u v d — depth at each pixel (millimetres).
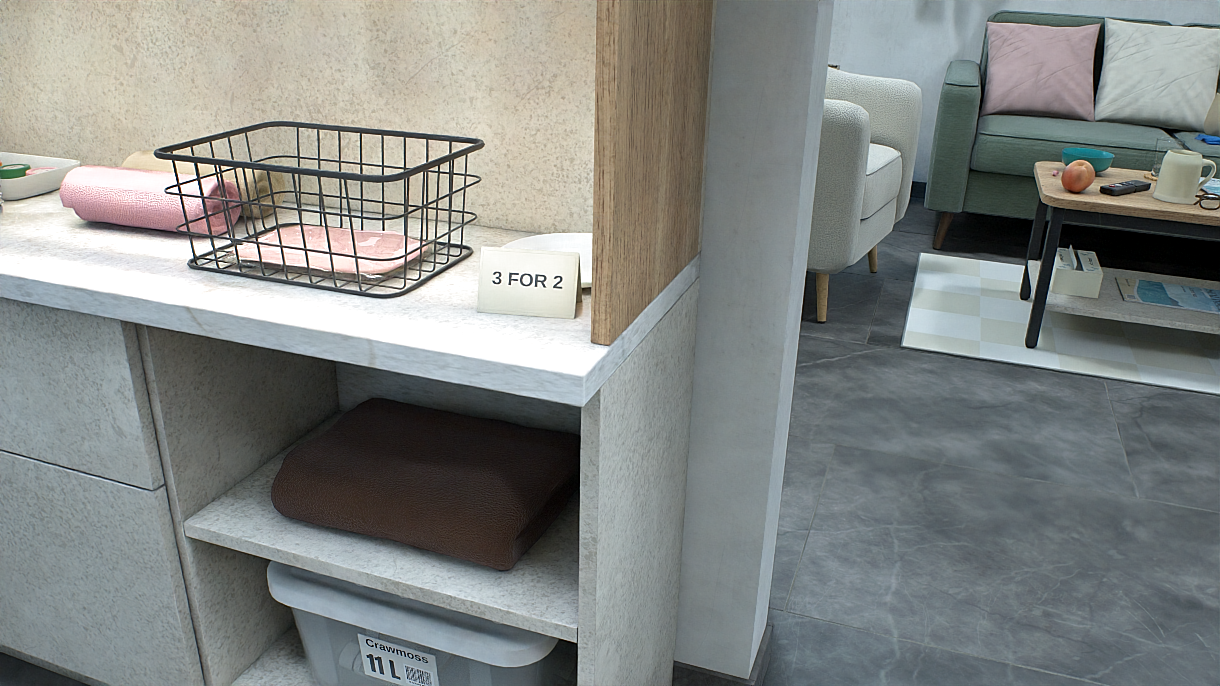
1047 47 3402
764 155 1010
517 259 861
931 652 1431
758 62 977
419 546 988
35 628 1192
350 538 1026
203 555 1085
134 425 981
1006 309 2818
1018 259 3310
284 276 944
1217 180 2563
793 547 1678
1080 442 2065
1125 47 3336
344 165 1158
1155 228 2329
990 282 3048
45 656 1208
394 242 1001
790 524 1746
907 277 3089
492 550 952
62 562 1117
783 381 1124
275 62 1138
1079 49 3385
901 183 2969
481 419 1151
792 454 1988
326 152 1160
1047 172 2632
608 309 787
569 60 1013
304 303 876
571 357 778
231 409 1094
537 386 766
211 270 948
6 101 1312
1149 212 2290
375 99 1110
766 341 1087
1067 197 2361
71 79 1256
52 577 1136
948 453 2007
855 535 1717
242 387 1106
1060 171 2651
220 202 1058
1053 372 2414
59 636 1179
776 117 991
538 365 762
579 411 1174
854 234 2523
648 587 1071
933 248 3391
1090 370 2416
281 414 1185
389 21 1068
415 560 993
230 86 1173
